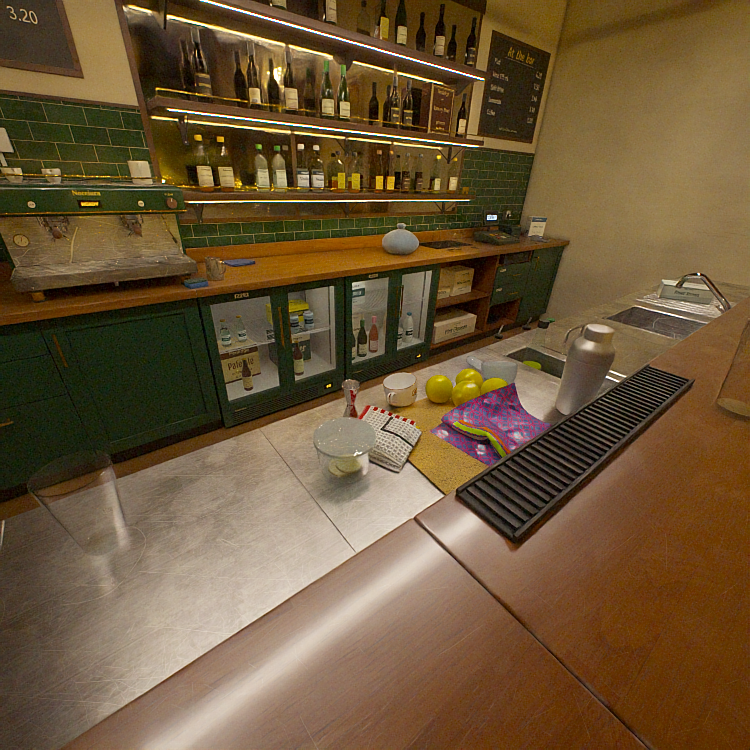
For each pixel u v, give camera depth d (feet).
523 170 12.377
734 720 0.816
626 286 11.322
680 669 0.899
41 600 1.567
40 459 5.522
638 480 1.474
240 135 6.963
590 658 0.913
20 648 1.409
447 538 1.206
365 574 1.087
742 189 8.829
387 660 0.895
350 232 9.295
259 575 1.696
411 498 2.136
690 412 1.936
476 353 3.967
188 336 6.125
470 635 0.950
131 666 1.370
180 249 5.878
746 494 1.425
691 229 9.761
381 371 9.446
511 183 12.278
